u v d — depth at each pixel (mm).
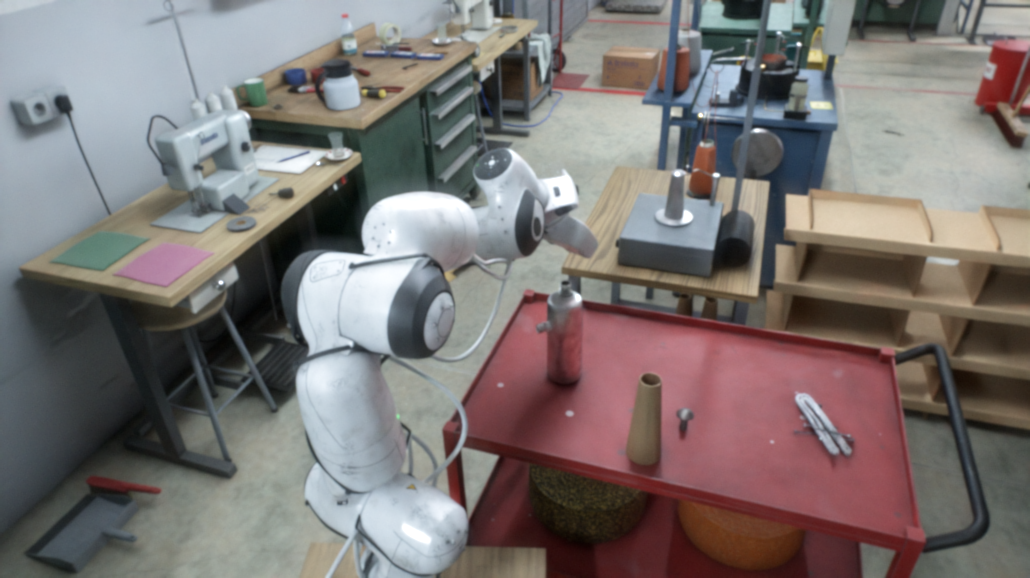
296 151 2743
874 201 2366
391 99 2874
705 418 1341
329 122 2737
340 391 785
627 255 1854
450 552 923
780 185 2765
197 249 2110
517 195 1149
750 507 1153
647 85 5636
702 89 2932
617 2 8093
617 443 1295
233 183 2328
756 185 2258
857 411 1342
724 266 1854
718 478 1217
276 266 3273
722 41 3865
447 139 3460
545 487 1503
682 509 1507
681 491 1186
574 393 1413
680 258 1806
